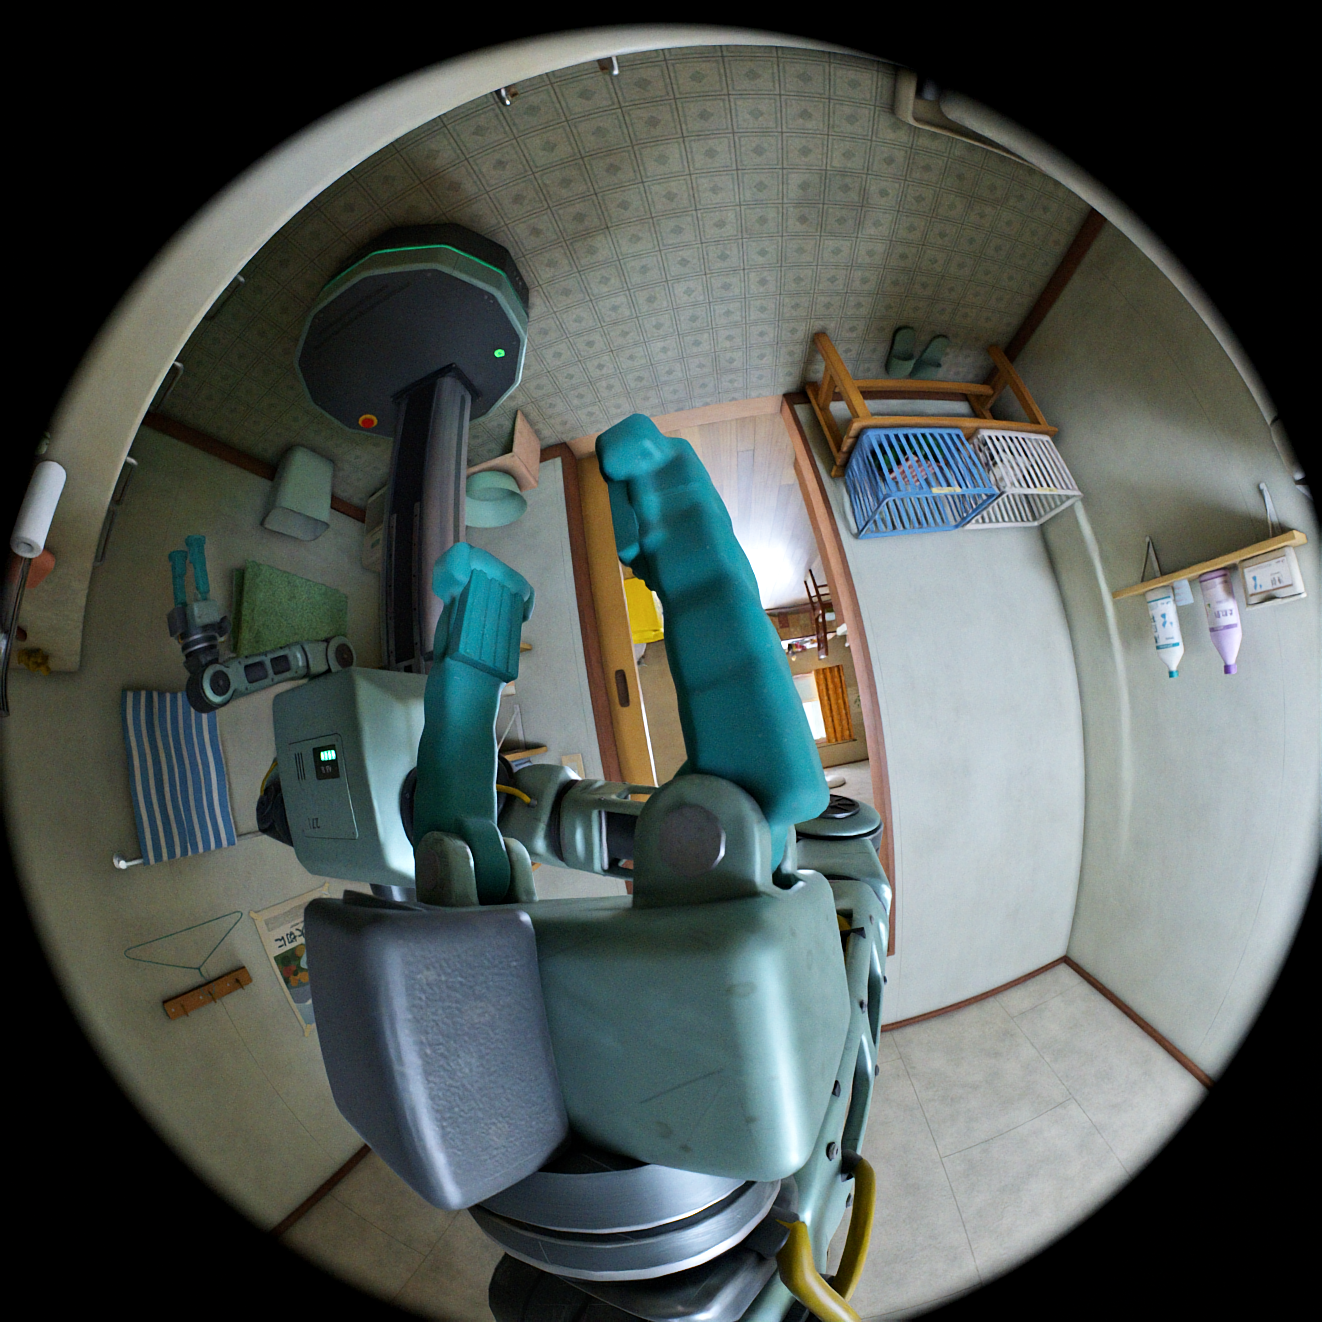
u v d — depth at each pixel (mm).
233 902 571
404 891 428
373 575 1366
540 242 482
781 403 1256
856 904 166
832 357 840
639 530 75
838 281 638
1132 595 580
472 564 106
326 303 308
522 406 1042
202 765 552
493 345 575
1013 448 751
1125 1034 375
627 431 77
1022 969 928
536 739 1266
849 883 187
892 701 1081
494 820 94
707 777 50
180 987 299
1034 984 862
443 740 90
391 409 645
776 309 764
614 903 62
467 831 81
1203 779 392
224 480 632
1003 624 1013
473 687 101
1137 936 534
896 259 520
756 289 693
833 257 558
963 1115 508
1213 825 333
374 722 363
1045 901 934
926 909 1031
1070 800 938
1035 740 981
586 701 1239
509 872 84
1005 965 948
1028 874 960
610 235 499
